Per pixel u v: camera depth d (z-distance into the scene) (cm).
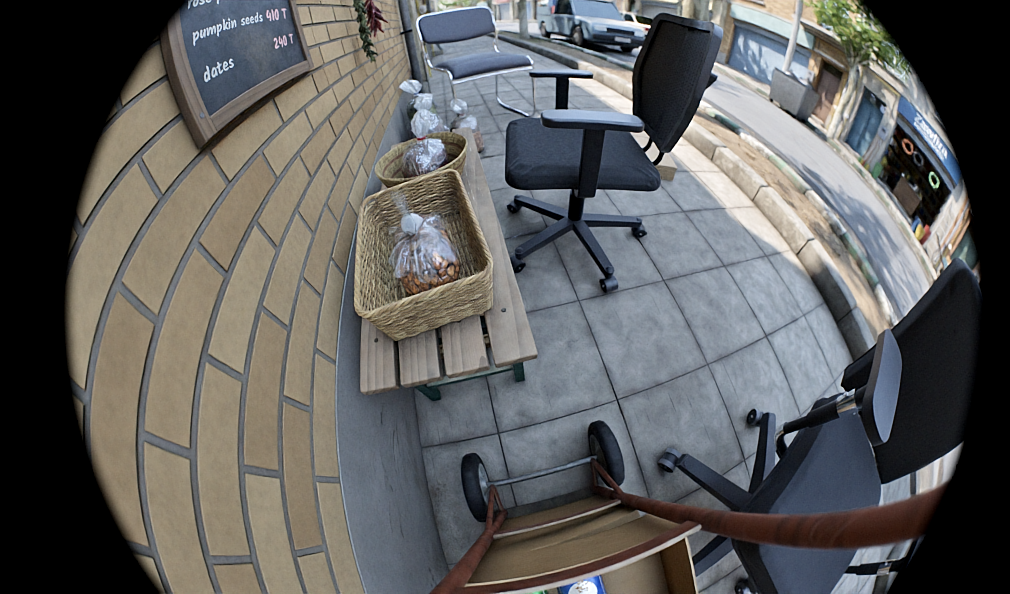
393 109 123.3
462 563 25.6
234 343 22.9
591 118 52.9
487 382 92.9
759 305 103.0
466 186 77.0
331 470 35.8
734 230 128.4
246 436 20.8
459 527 68.3
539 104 220.5
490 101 231.6
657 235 125.1
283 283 35.9
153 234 9.4
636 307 105.1
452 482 75.9
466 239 64.5
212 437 15.2
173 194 11.6
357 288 43.4
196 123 11.2
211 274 19.8
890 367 15.5
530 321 103.7
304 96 38.7
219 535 9.4
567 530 42.9
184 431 11.3
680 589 25.3
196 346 16.2
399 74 141.3
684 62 53.6
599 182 74.6
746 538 12.5
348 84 62.6
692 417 82.0
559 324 102.6
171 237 12.4
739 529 13.7
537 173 73.9
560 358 96.0
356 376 55.5
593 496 70.4
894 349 16.6
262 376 27.2
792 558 19.7
